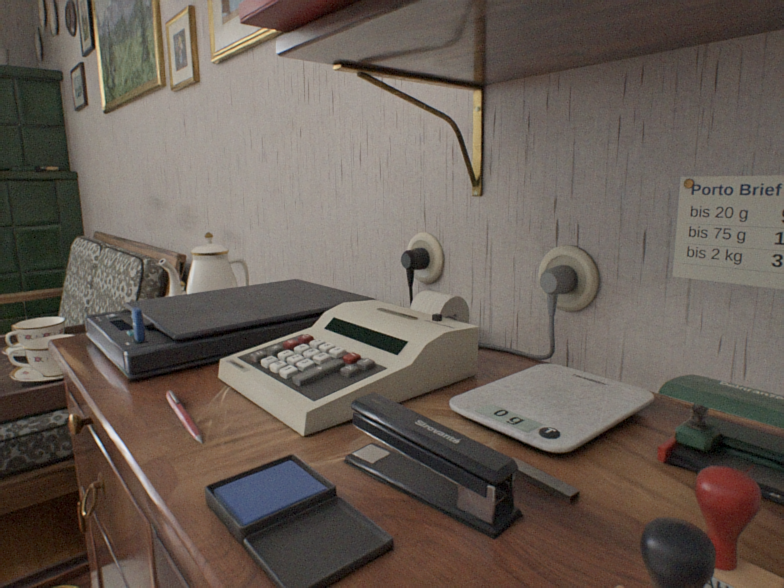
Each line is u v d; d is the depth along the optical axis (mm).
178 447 471
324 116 1033
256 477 399
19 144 2891
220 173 1452
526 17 425
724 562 289
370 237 969
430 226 844
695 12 415
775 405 353
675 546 234
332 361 573
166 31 1586
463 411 499
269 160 1227
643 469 425
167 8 1605
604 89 599
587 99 616
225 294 899
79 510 845
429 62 580
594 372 654
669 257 567
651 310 590
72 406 788
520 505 380
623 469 426
